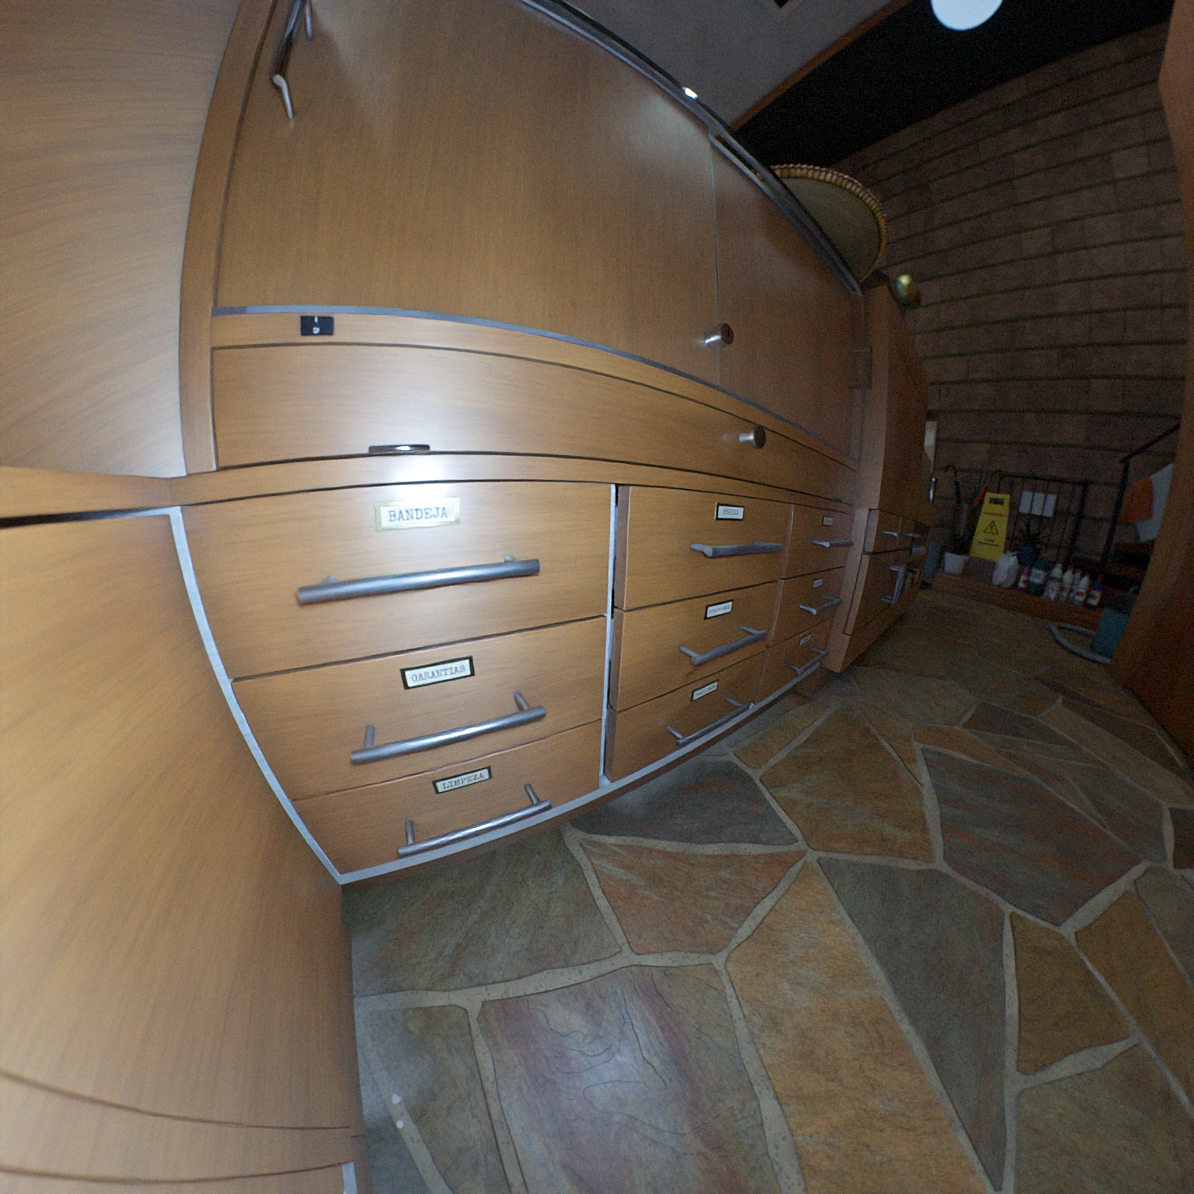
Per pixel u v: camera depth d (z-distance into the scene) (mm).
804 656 615
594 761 357
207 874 91
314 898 177
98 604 69
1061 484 1419
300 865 179
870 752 527
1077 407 1162
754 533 394
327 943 163
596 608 297
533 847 399
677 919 296
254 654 164
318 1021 105
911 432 634
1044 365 1286
